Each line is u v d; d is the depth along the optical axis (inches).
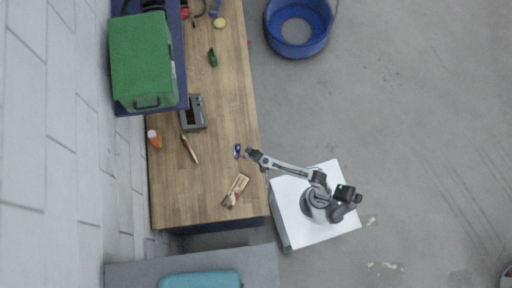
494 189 122.24
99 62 65.82
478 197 121.65
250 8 138.45
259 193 86.70
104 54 68.89
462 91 130.33
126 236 68.86
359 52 134.03
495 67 132.41
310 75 132.03
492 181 122.86
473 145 125.76
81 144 54.45
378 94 130.22
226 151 89.09
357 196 63.71
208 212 85.73
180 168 88.17
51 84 47.74
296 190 92.88
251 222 101.76
